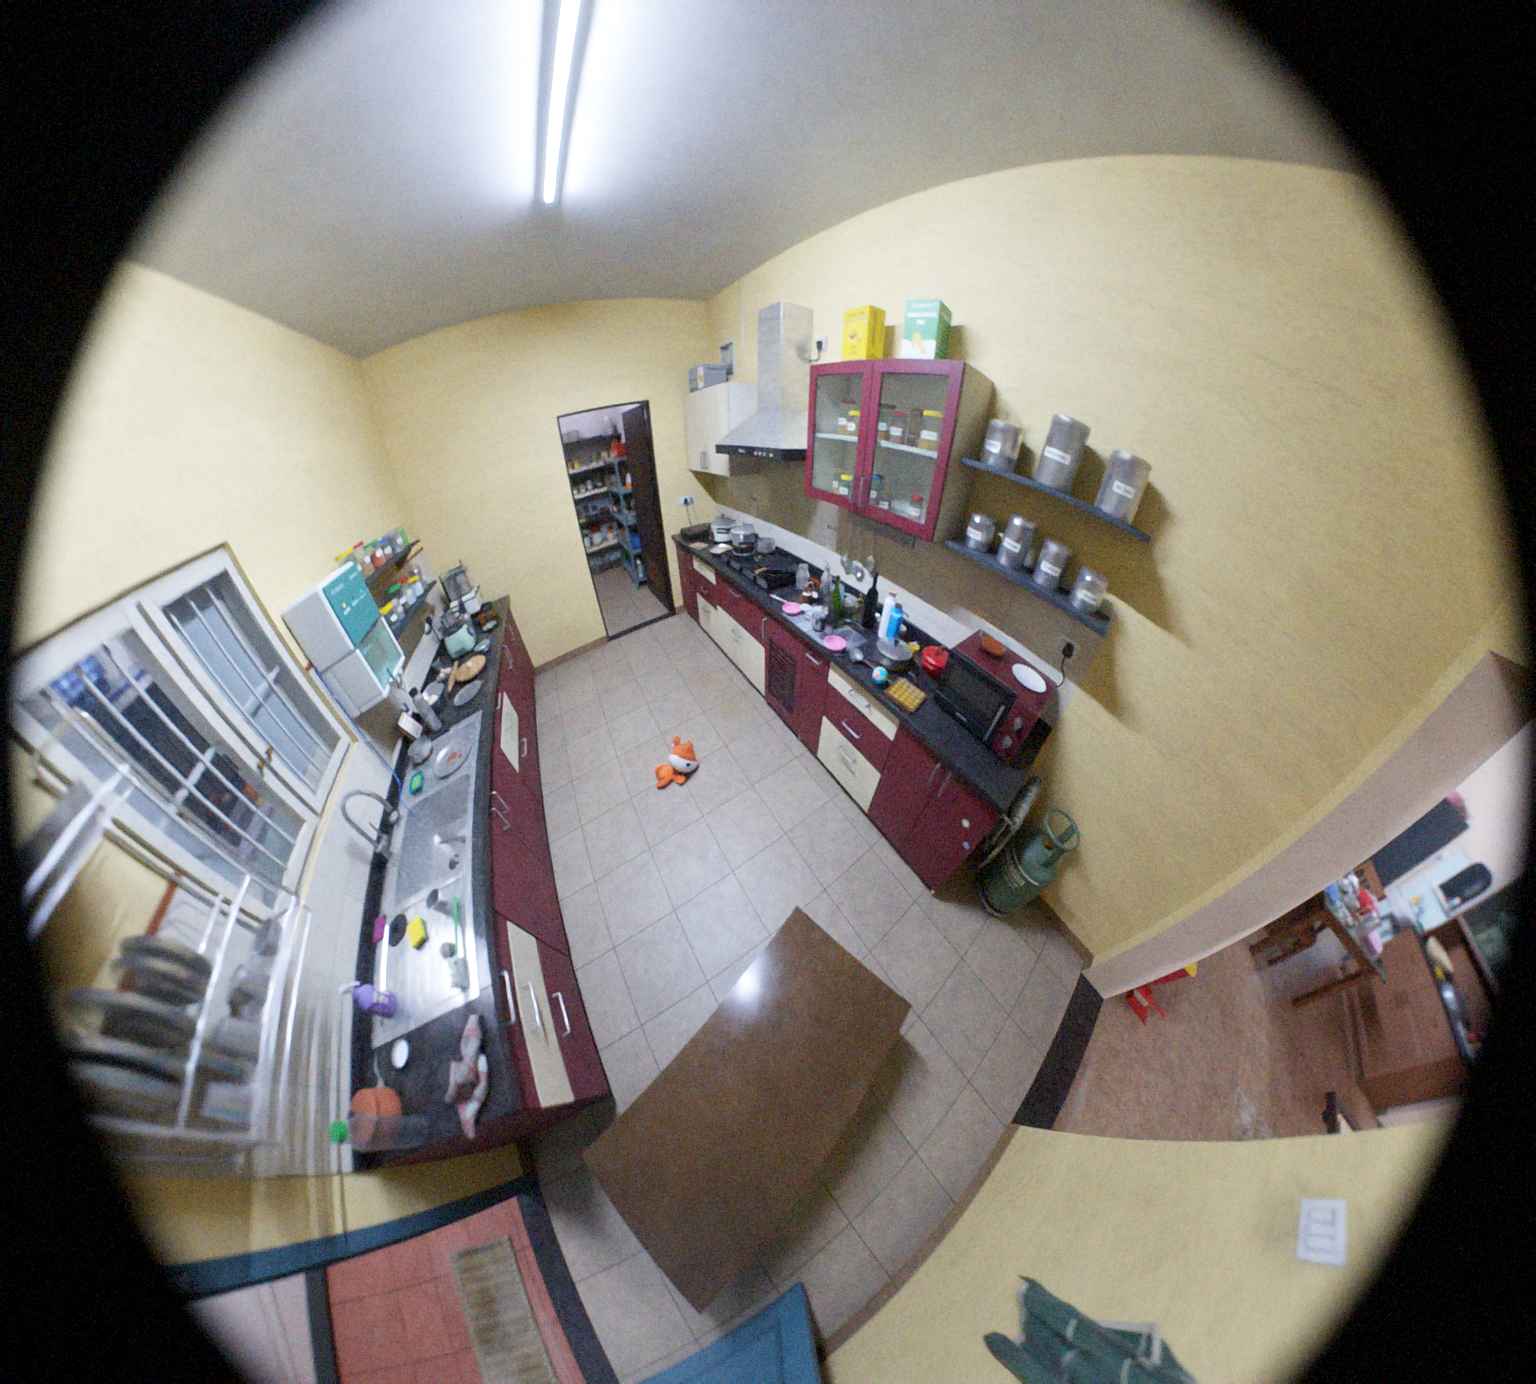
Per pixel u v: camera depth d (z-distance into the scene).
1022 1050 1.086
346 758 0.775
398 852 0.849
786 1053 0.917
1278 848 0.388
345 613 0.696
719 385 1.966
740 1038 0.948
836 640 1.766
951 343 0.951
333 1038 0.331
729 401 1.985
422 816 1.050
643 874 1.780
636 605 4.012
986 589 1.350
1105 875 1.136
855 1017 0.988
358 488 0.941
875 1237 0.673
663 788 2.184
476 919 0.764
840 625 1.903
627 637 3.482
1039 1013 1.182
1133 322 0.402
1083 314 0.513
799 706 2.255
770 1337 0.370
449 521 1.822
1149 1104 0.689
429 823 1.086
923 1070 1.118
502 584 2.393
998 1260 0.384
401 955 0.627
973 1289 0.347
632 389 2.185
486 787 1.126
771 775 2.271
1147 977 0.893
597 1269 0.531
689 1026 1.280
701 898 1.707
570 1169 0.787
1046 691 1.113
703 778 2.247
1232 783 0.564
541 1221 0.605
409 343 0.954
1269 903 0.399
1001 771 1.189
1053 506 0.940
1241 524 0.378
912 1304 0.409
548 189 0.477
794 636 2.000
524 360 1.556
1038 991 1.256
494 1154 0.631
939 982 1.380
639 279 1.441
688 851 1.890
